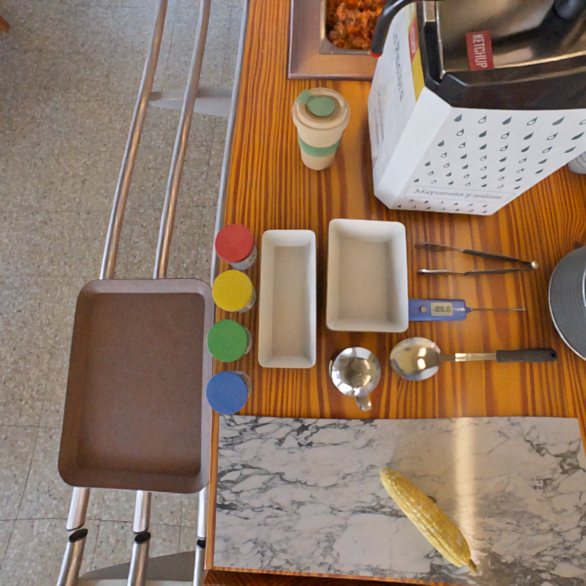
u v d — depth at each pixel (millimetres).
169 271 1481
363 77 608
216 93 749
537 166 365
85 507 547
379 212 549
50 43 1832
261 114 602
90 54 1806
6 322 1459
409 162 395
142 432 554
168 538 1233
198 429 553
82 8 1883
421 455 461
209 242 1504
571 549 428
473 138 323
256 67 631
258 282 531
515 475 448
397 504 447
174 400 565
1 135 1700
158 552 1224
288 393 492
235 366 504
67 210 1578
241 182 571
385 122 444
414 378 471
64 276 1502
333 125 437
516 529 433
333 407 485
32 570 1232
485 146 335
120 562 1221
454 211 517
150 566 576
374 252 494
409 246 535
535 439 458
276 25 657
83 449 550
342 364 404
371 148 550
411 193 466
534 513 437
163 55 1782
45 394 1378
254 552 439
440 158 367
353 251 495
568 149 331
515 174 387
